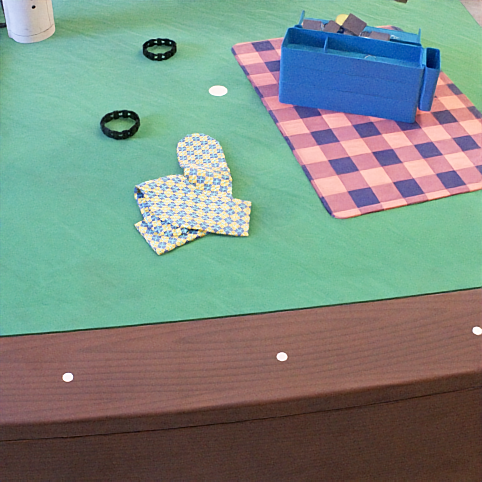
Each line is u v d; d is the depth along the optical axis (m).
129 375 0.829
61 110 1.260
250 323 0.884
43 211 1.078
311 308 0.906
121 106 1.266
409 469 1.006
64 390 0.812
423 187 1.117
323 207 1.087
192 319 0.890
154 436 0.829
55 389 0.813
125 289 0.972
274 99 1.276
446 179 1.131
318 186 1.114
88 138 1.202
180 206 1.065
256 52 1.390
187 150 1.171
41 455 0.834
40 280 0.982
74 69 1.355
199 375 0.831
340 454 0.930
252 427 0.843
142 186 1.082
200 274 0.993
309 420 0.850
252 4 1.544
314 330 0.877
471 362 0.841
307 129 1.215
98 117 1.244
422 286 0.928
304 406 0.824
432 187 1.117
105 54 1.393
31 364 0.836
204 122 1.233
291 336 0.871
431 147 1.188
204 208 1.070
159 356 0.849
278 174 1.139
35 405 0.796
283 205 1.090
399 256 1.018
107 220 1.065
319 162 1.155
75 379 0.823
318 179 1.126
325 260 1.012
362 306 0.903
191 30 1.458
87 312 0.896
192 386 0.820
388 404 0.851
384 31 1.453
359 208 1.081
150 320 0.886
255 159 1.164
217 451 0.875
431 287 0.926
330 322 0.886
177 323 0.884
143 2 1.552
